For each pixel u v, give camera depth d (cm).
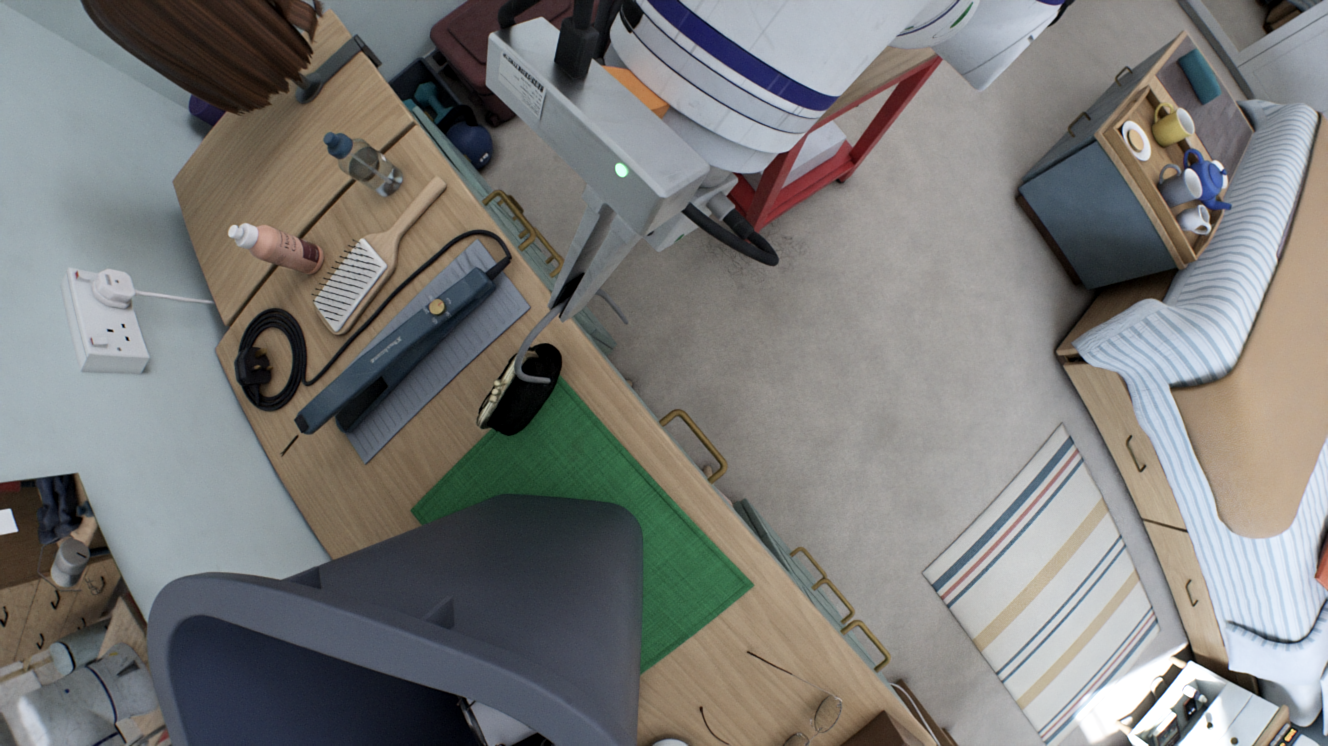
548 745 44.4
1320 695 61.6
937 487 125.2
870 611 124.3
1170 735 102.0
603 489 50.9
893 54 64.8
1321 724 58.9
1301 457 60.9
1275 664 67.3
